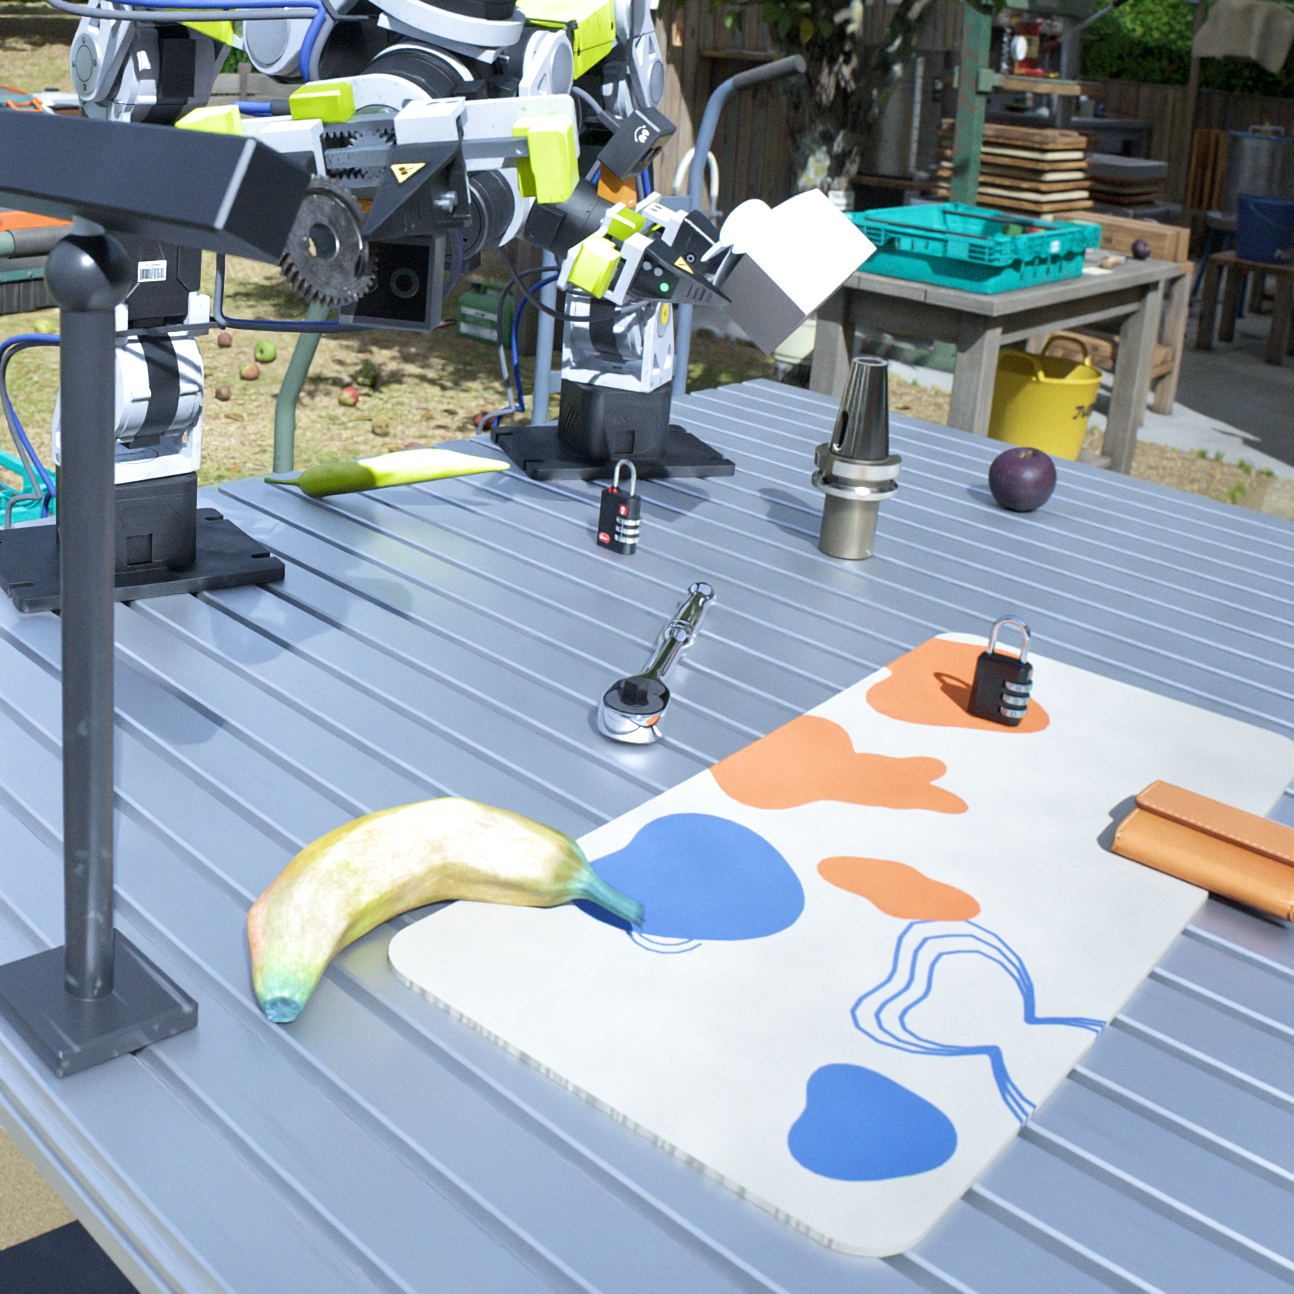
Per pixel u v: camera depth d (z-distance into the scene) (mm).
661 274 914
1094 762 704
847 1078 486
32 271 6096
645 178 1115
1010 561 1009
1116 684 794
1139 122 8824
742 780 708
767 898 605
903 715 770
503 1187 451
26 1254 1158
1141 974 527
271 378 5171
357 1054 521
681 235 973
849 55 3753
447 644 885
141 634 897
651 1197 442
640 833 663
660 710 751
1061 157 5254
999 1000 522
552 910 604
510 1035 524
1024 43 5282
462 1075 517
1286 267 5595
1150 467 4149
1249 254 5738
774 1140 458
